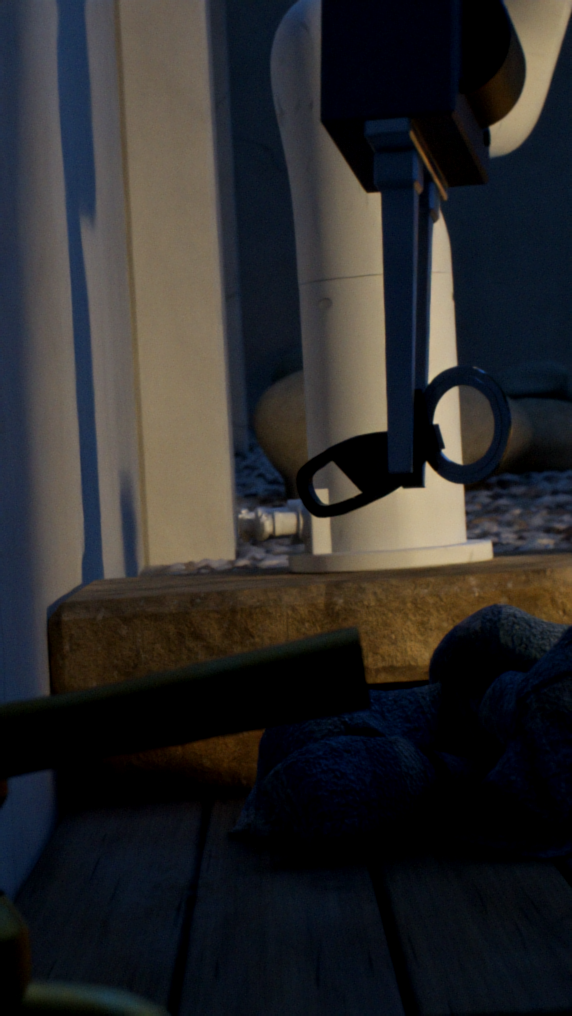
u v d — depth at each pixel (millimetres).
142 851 1230
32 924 1051
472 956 920
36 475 1406
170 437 2522
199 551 2521
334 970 912
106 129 2277
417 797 1169
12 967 495
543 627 1212
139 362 2523
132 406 2466
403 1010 845
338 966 919
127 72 2522
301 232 1568
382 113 926
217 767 1428
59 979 932
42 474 1443
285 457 3335
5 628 1202
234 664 497
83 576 1712
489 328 6472
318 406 1560
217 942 982
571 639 1151
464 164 971
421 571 1484
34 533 1375
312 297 1560
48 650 1421
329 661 493
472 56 941
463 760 1206
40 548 1406
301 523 1561
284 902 1060
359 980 892
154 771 1428
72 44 1889
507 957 914
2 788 499
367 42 933
